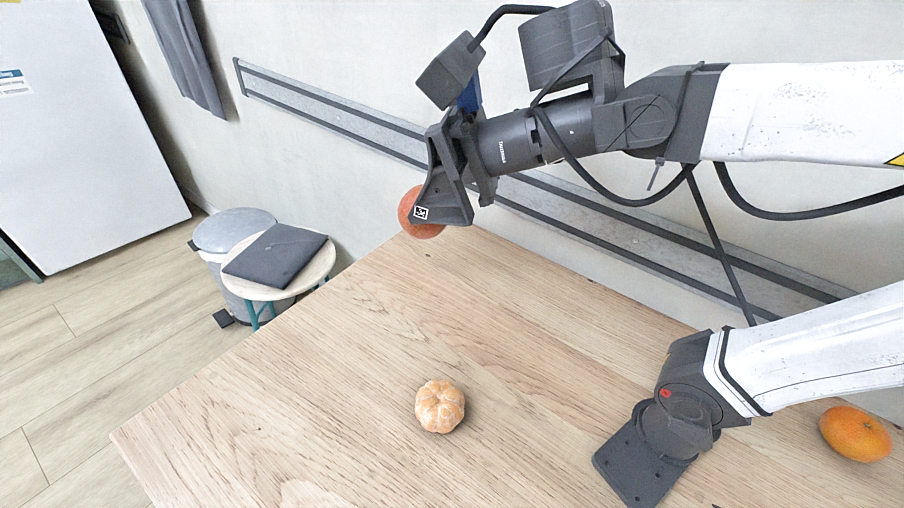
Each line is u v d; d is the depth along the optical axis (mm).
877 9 308
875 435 392
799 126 200
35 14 1052
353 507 334
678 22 393
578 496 360
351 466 361
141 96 1547
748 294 483
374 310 521
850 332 233
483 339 500
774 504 370
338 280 561
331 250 1033
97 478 908
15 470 901
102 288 1383
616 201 313
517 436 401
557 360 485
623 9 416
